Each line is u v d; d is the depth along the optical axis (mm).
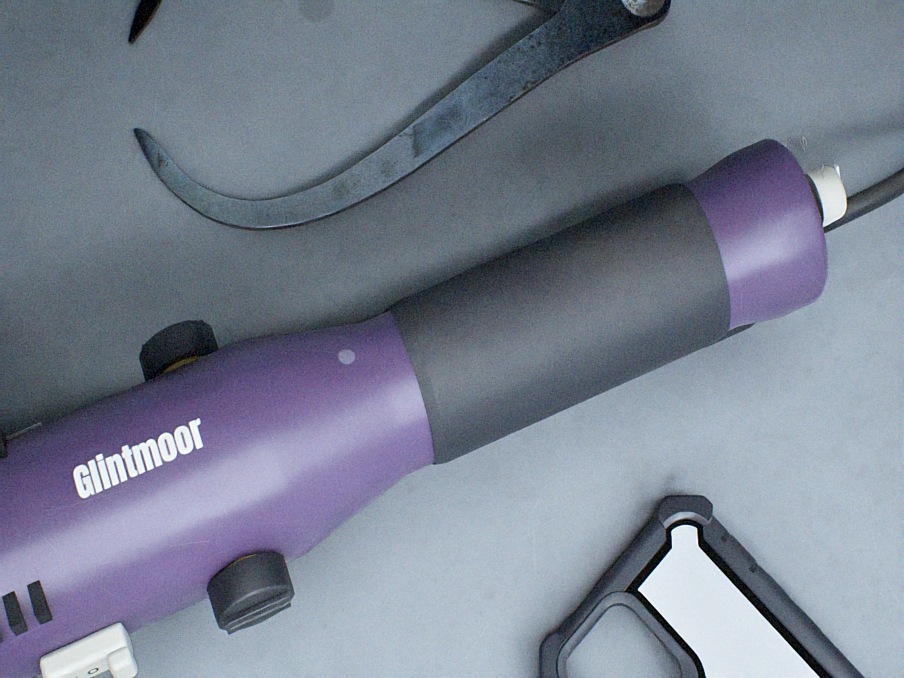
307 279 633
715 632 574
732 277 570
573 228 578
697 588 580
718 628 575
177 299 630
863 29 671
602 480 606
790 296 579
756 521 600
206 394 541
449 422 555
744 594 579
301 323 627
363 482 553
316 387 544
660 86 662
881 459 608
